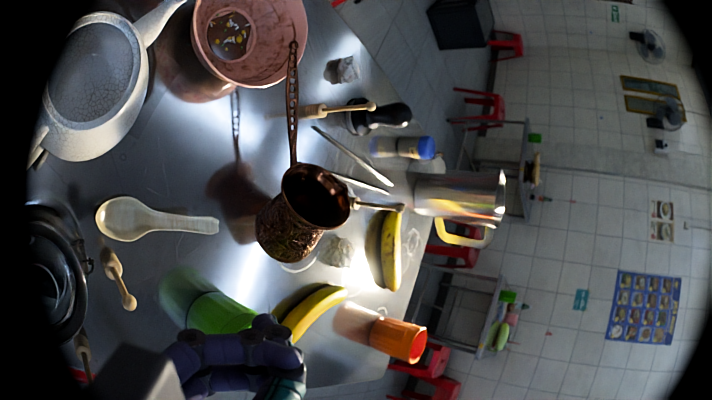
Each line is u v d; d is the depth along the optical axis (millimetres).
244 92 345
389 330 627
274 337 114
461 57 2983
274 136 395
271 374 93
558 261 2599
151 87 243
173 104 270
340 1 1131
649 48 2346
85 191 198
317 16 418
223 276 349
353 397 2011
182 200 297
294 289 453
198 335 92
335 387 1817
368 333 640
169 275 287
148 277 264
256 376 100
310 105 435
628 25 2504
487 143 3415
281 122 401
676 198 2092
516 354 2435
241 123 349
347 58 461
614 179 2570
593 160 2710
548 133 3148
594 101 2976
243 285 376
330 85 467
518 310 2608
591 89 3046
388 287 655
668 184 2191
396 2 1899
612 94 2873
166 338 279
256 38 329
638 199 2354
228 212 350
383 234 616
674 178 2120
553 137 3100
